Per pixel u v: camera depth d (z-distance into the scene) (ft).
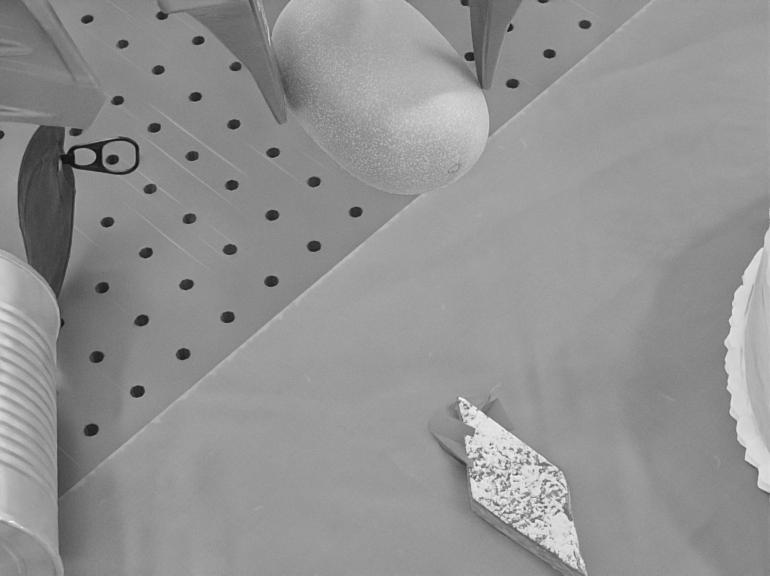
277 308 2.671
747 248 2.689
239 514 2.475
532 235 2.722
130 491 2.504
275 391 2.585
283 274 2.706
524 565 2.411
